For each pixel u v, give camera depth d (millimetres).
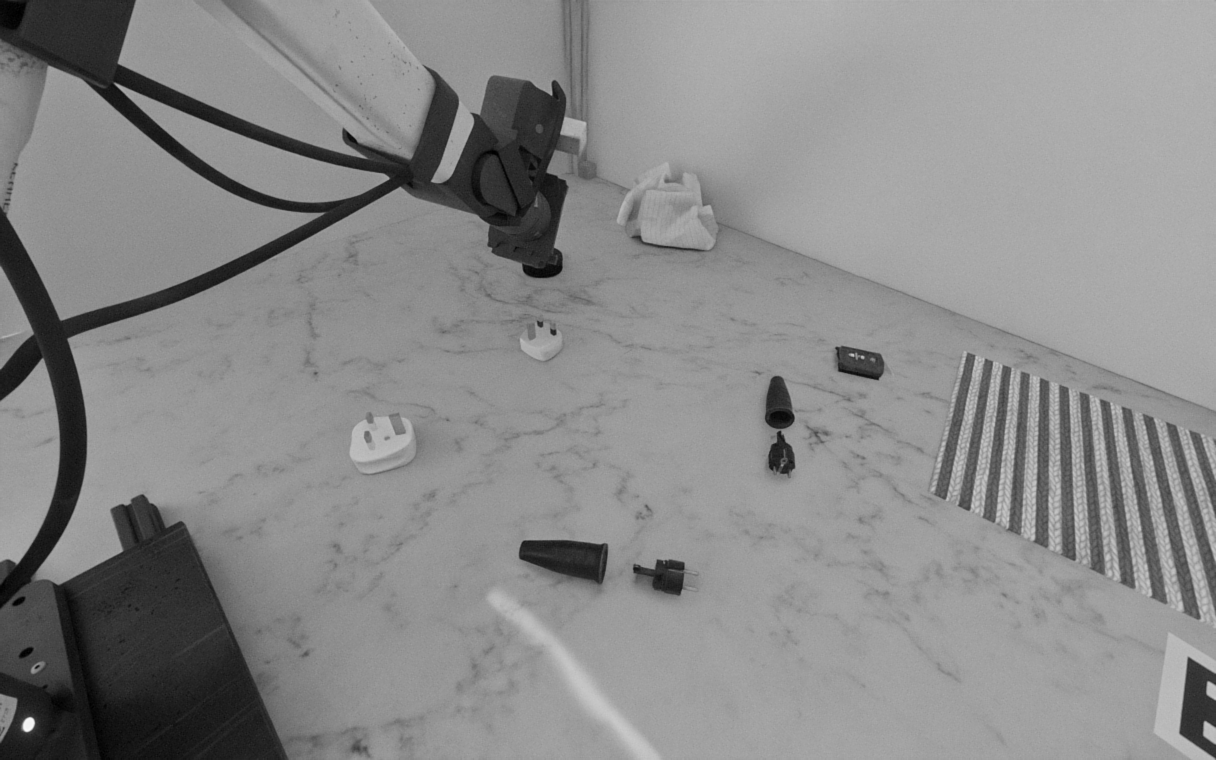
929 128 566
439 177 323
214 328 544
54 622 273
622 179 933
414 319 574
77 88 471
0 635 267
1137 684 306
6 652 261
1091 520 396
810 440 453
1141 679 309
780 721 283
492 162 350
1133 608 344
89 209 517
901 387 518
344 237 727
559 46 836
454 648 305
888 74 569
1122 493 419
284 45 226
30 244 498
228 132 570
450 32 696
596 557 328
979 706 293
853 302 648
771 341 571
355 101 261
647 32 755
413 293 617
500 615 321
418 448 426
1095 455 451
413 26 658
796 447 446
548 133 419
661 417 468
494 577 341
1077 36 456
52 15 141
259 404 458
